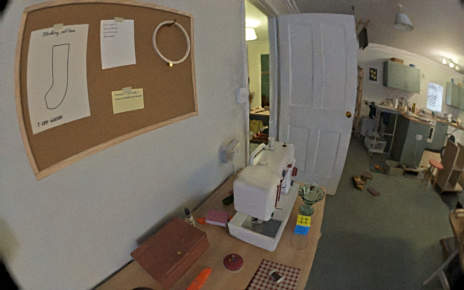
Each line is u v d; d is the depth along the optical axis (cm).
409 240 72.4
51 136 20.5
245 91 94.6
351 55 115.2
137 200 45.4
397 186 151.6
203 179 76.1
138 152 45.0
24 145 13.3
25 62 10.0
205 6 56.2
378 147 256.3
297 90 156.6
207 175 78.5
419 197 114.7
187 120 62.0
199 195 74.8
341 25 109.2
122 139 38.5
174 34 47.0
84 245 26.3
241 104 97.9
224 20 69.4
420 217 87.5
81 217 27.5
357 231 111.5
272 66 164.3
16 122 11.1
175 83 52.7
